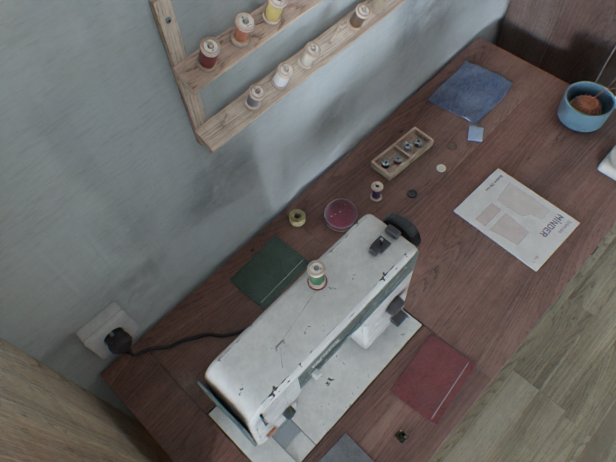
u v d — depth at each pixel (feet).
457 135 4.120
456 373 3.200
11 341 2.572
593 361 5.671
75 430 2.248
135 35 2.056
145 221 2.789
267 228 3.775
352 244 2.650
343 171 3.995
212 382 2.386
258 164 3.288
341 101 3.596
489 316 3.382
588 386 5.546
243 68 2.648
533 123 4.148
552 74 4.868
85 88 2.029
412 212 3.791
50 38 1.808
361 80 3.630
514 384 5.587
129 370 3.306
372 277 2.555
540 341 5.803
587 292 6.062
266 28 2.388
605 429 5.331
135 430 3.658
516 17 4.741
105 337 2.987
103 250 2.676
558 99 4.259
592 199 3.781
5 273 2.285
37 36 1.771
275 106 3.053
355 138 4.111
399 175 3.955
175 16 2.084
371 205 3.834
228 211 3.356
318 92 3.310
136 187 2.578
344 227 3.673
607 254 6.288
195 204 3.039
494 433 5.355
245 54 2.338
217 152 2.900
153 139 2.469
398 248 2.628
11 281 2.338
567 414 5.417
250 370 2.356
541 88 4.325
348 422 3.097
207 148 2.607
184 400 3.200
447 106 4.255
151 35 2.113
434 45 4.176
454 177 3.926
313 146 3.681
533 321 3.353
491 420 5.418
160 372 3.291
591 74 4.595
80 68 1.962
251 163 3.221
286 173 3.623
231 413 2.514
